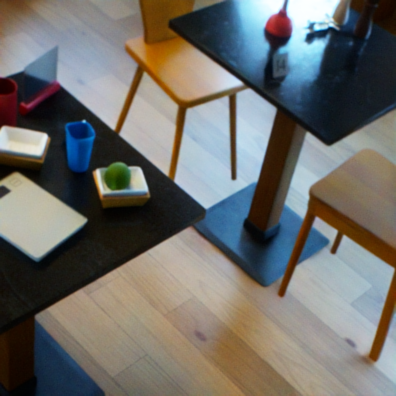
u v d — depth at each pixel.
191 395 2.500
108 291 2.720
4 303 1.594
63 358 2.479
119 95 3.484
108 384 2.467
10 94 1.880
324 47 2.518
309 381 2.629
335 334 2.791
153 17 2.859
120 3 4.005
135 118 3.396
